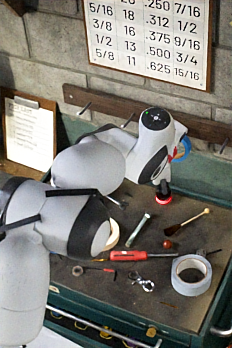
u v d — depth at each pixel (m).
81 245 0.921
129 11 1.541
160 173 1.476
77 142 1.192
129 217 1.716
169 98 1.671
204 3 1.419
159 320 1.420
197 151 1.748
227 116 1.607
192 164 1.784
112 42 1.631
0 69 1.949
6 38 1.846
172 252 1.598
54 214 0.944
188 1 1.437
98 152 1.056
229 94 1.560
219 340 1.741
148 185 1.817
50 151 1.994
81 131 1.939
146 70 1.633
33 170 2.066
